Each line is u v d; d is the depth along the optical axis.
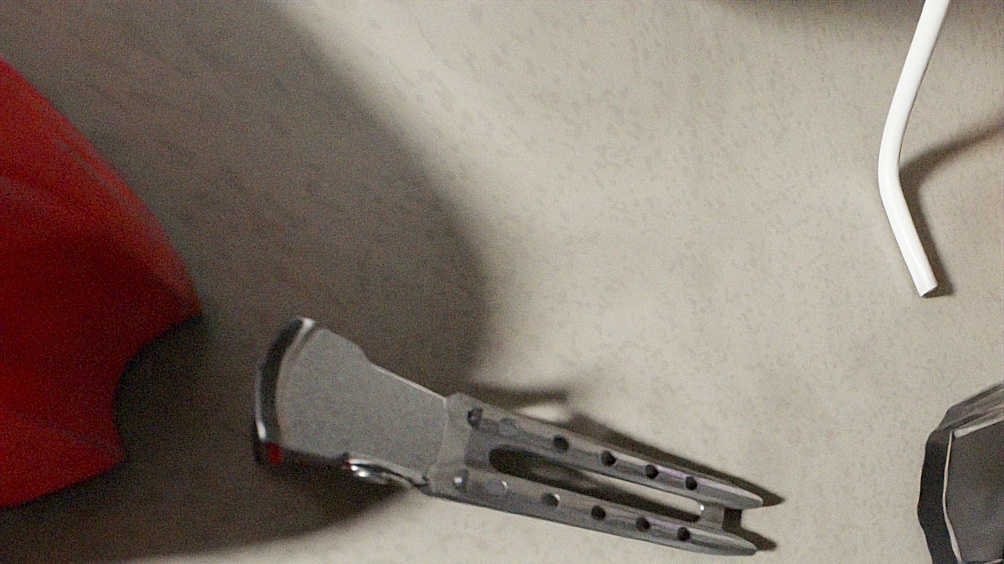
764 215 0.159
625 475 0.129
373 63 0.122
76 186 0.089
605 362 0.135
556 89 0.137
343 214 0.116
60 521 0.099
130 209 0.096
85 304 0.093
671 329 0.143
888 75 0.184
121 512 0.101
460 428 0.111
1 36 0.106
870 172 0.178
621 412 0.136
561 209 0.134
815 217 0.167
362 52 0.122
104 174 0.096
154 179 0.108
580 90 0.139
